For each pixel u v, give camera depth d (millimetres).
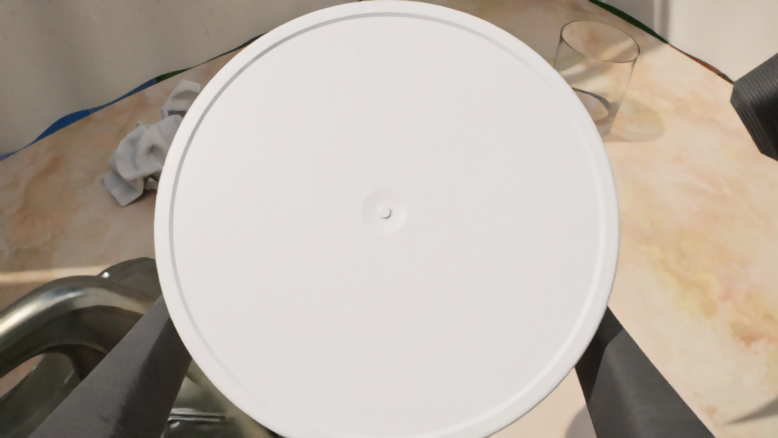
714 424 349
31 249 457
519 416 73
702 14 629
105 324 178
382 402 74
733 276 434
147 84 876
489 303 76
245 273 78
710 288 427
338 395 75
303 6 704
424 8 84
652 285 430
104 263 447
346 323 76
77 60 544
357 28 84
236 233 79
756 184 511
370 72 83
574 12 738
